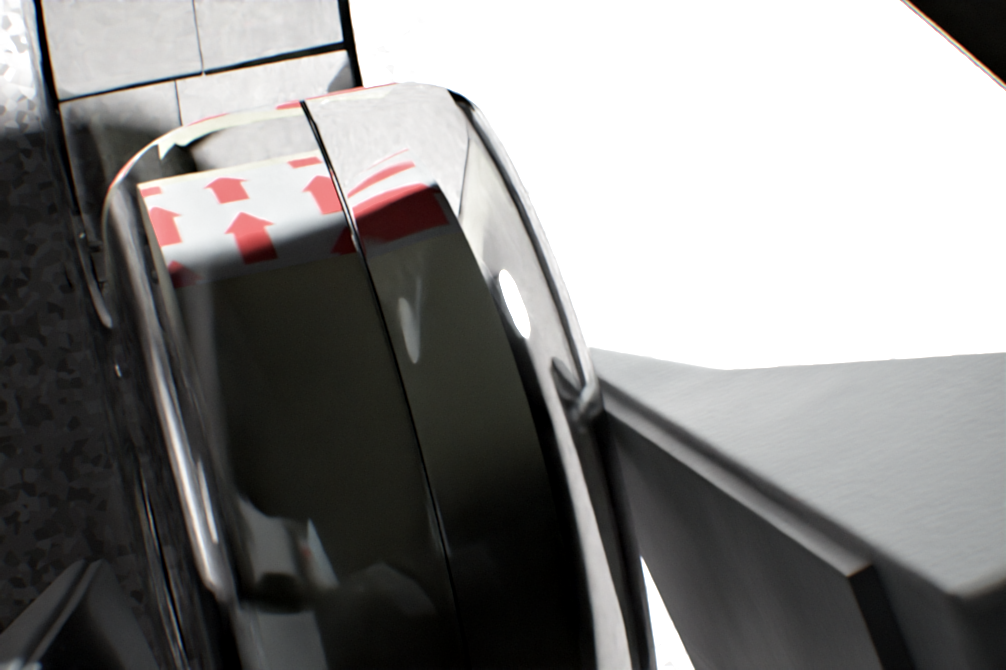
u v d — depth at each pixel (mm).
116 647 128
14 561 176
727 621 104
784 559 80
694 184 195
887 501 74
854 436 85
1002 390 82
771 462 86
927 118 202
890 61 202
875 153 200
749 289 195
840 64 200
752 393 101
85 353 180
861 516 73
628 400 113
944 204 201
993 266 202
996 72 1234
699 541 101
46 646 114
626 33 195
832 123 199
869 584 69
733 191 196
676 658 189
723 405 101
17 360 178
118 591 136
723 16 198
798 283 196
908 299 199
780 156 197
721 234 195
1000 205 203
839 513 75
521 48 192
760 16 199
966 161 202
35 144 181
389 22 190
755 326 195
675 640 190
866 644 71
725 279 195
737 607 98
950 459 76
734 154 196
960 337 200
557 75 193
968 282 201
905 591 66
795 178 198
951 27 1230
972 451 75
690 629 121
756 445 90
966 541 66
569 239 191
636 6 196
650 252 193
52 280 180
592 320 191
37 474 177
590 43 194
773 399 98
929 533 68
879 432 84
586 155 193
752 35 198
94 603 127
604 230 192
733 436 94
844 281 198
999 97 204
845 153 199
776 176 197
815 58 200
